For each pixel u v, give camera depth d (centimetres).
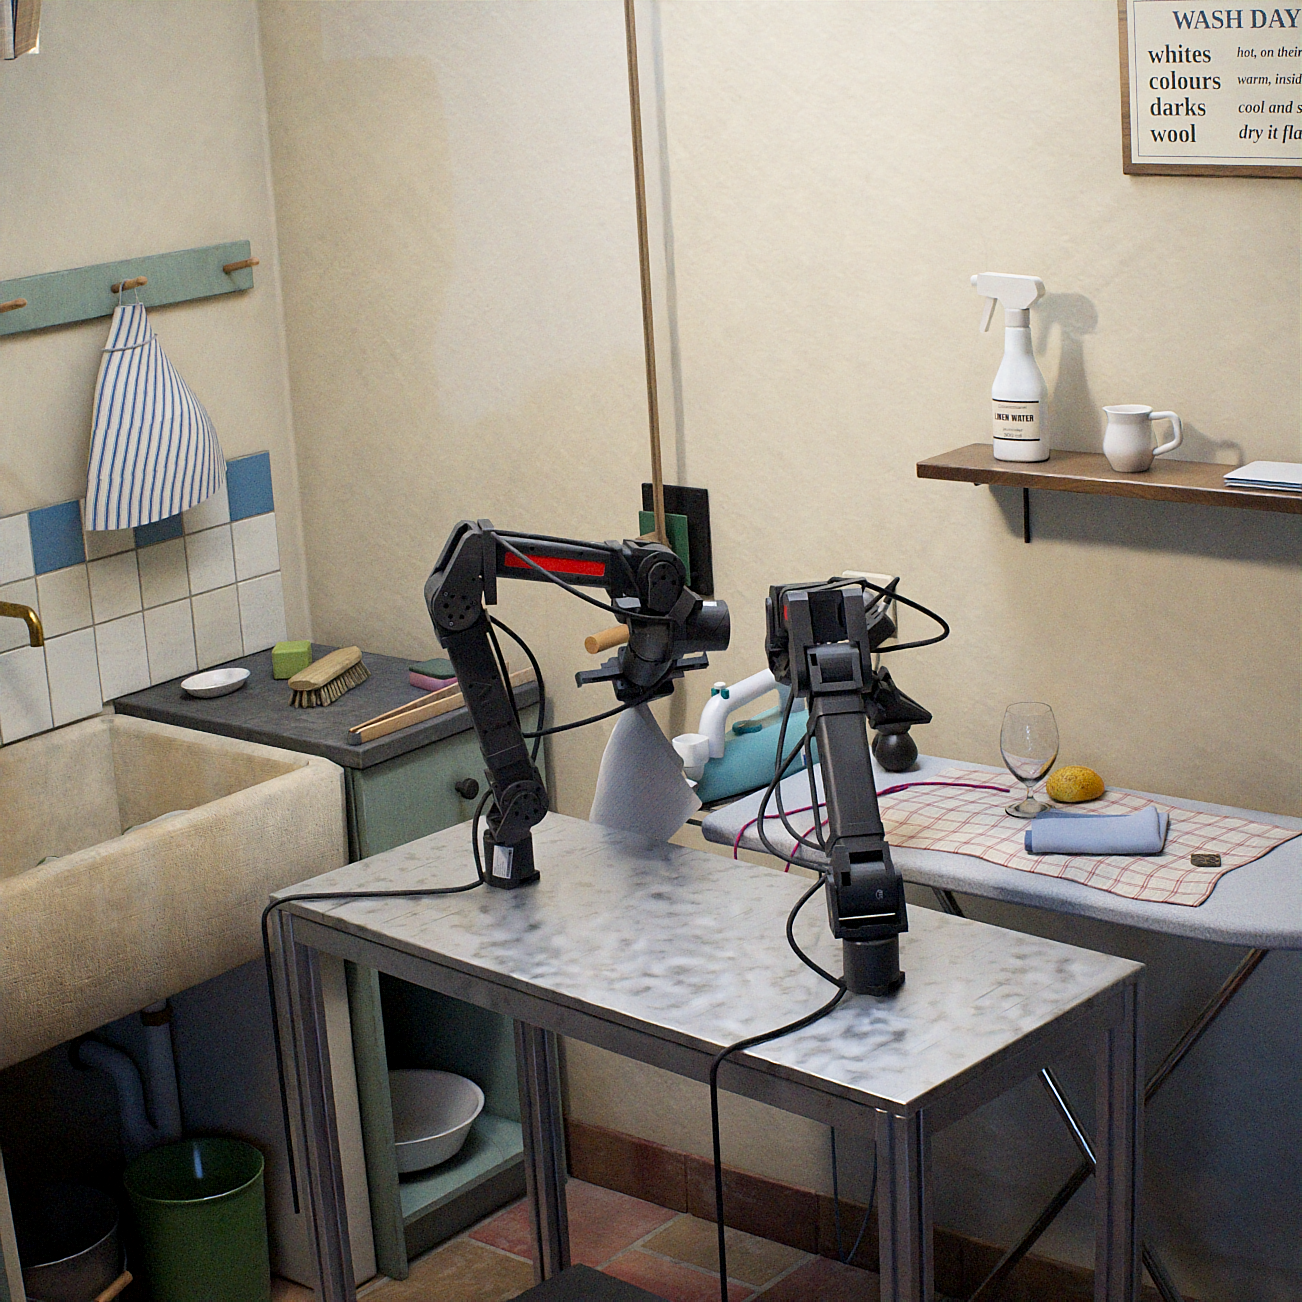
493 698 299.5
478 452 393.7
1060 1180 353.9
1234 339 306.3
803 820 318.2
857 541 350.8
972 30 319.5
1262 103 294.8
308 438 418.1
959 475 319.4
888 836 310.0
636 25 354.0
